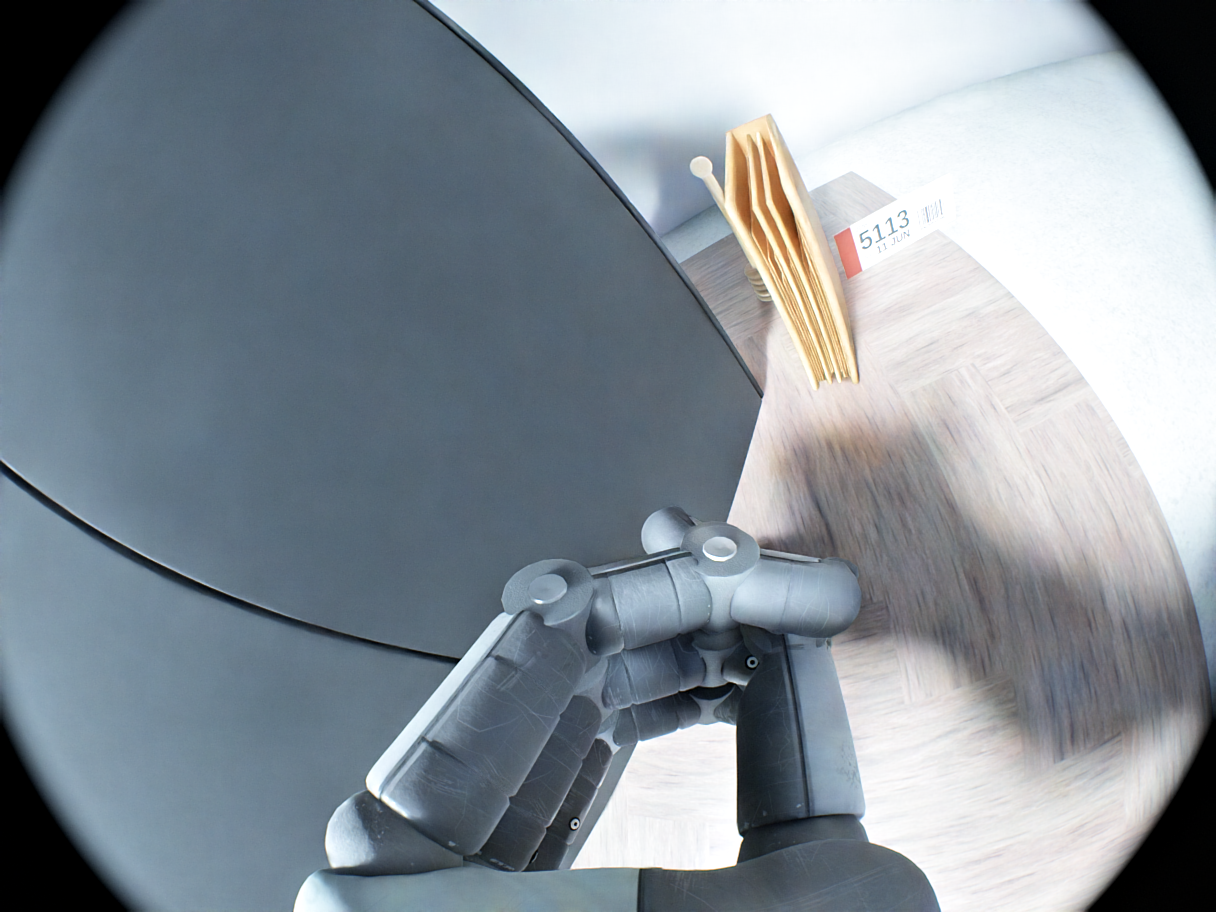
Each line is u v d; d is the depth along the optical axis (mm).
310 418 67
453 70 72
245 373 56
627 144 304
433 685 90
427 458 87
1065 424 93
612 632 63
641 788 147
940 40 147
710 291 288
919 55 171
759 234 131
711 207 354
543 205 101
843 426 173
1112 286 78
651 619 64
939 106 197
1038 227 117
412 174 73
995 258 137
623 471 135
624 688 73
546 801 52
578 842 139
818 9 166
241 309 53
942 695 93
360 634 76
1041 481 96
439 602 91
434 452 88
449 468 91
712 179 180
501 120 86
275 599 62
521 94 89
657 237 137
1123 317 73
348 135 59
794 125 272
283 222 55
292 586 65
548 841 56
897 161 213
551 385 110
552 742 60
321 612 69
